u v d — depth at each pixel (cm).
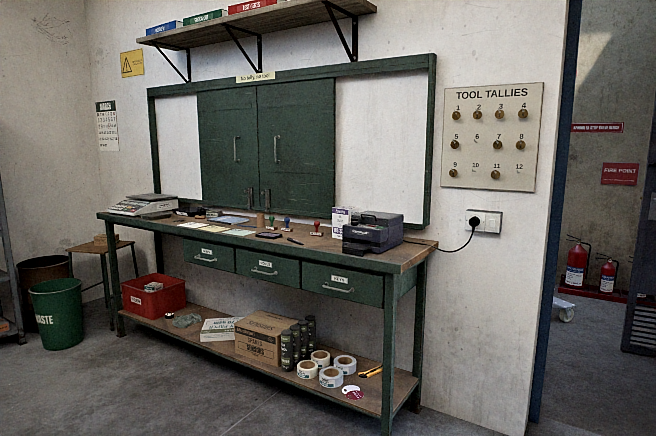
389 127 198.4
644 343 259.4
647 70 331.3
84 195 340.4
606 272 354.8
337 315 233.5
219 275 283.8
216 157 261.3
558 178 176.4
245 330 220.5
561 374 239.9
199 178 279.3
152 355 262.8
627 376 236.5
